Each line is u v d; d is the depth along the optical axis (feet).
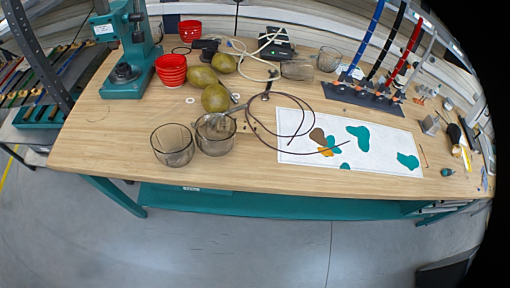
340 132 1.941
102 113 2.085
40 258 4.005
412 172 1.727
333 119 2.012
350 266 3.880
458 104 2.566
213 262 4.115
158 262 4.117
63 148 1.913
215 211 3.940
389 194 1.640
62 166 1.826
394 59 2.540
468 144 1.917
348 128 1.964
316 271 3.912
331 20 2.275
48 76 1.833
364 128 1.968
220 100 1.852
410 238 3.977
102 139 1.942
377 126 1.985
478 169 1.674
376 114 2.069
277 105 2.086
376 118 2.041
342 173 1.752
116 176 1.854
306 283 3.805
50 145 3.429
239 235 4.358
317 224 4.391
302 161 1.808
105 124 2.019
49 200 4.697
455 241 3.536
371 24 1.211
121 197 3.181
